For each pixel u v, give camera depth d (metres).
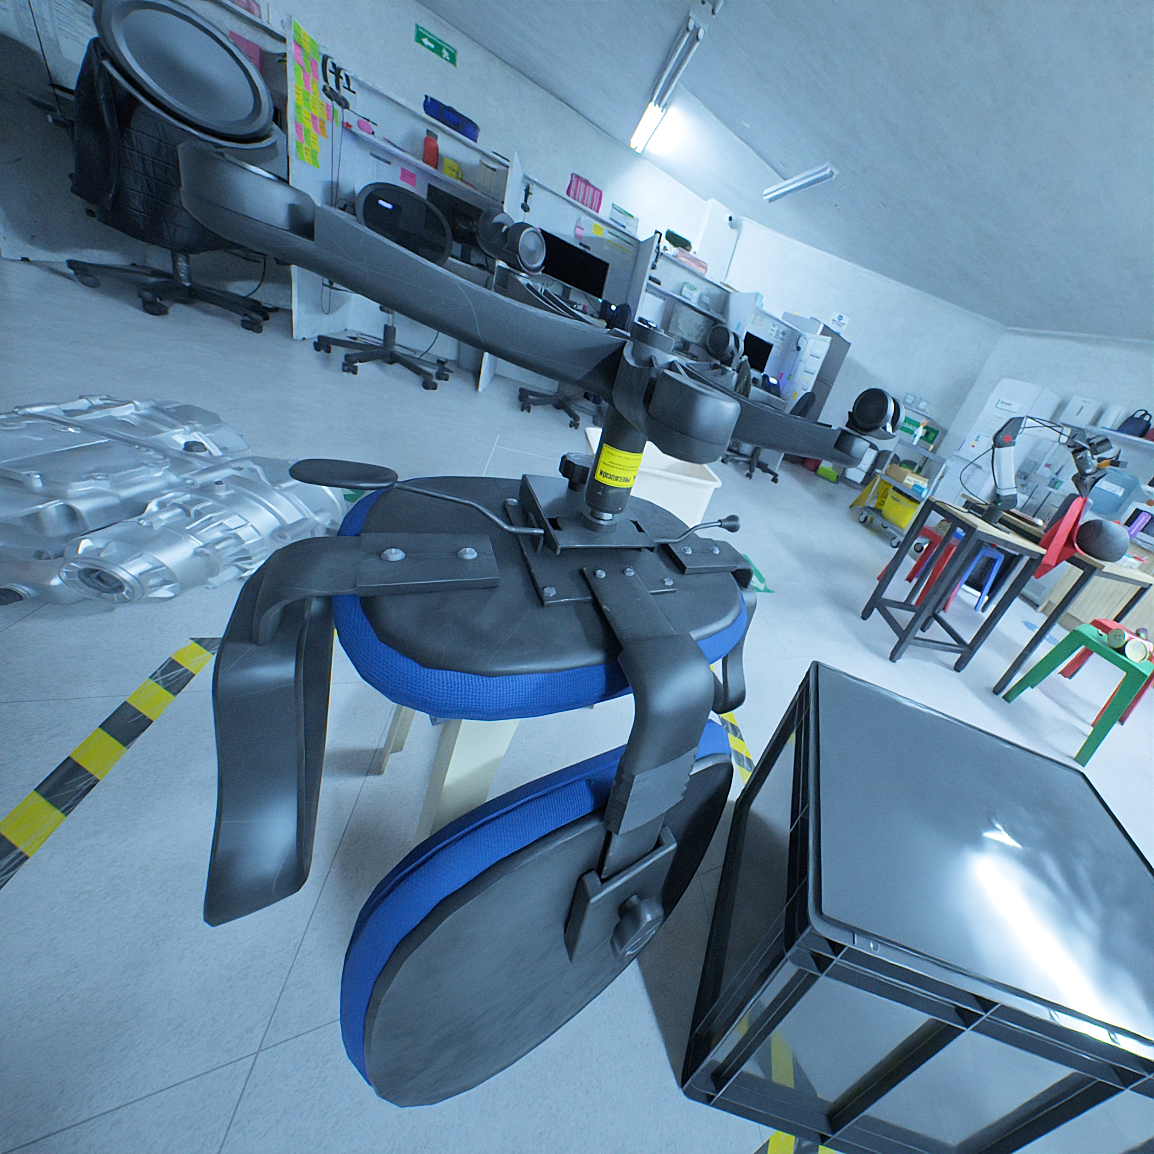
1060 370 4.037
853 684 0.713
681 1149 0.464
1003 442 1.524
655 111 3.283
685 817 0.495
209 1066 0.400
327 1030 0.442
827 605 1.892
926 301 4.712
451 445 1.808
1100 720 1.518
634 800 0.357
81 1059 0.380
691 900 0.677
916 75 1.984
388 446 1.584
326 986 0.466
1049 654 1.671
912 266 4.121
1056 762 0.746
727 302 3.655
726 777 0.552
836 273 4.862
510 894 0.342
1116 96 1.673
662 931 0.627
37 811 0.494
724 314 3.672
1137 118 1.722
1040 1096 0.439
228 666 0.287
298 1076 0.413
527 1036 0.445
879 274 4.725
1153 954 0.473
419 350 2.955
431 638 0.320
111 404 0.814
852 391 5.164
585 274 3.034
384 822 0.610
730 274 5.155
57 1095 0.363
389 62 3.406
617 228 3.070
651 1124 0.471
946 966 0.375
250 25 2.056
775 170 3.458
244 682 0.290
